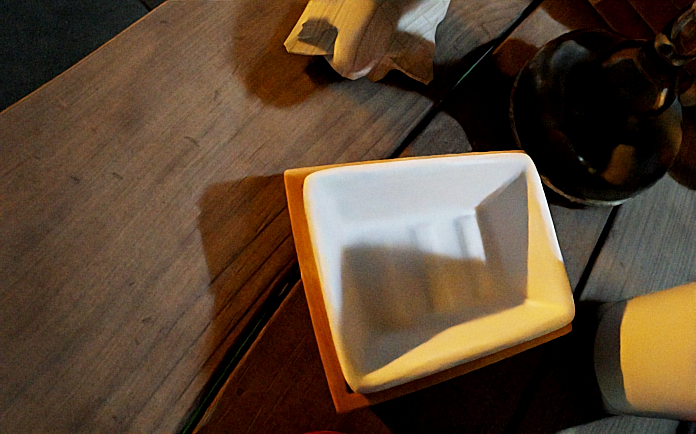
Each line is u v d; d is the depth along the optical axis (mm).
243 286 185
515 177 233
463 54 290
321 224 167
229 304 179
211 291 176
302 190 177
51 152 144
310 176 170
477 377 240
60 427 125
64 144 147
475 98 287
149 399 147
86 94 156
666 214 367
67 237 142
